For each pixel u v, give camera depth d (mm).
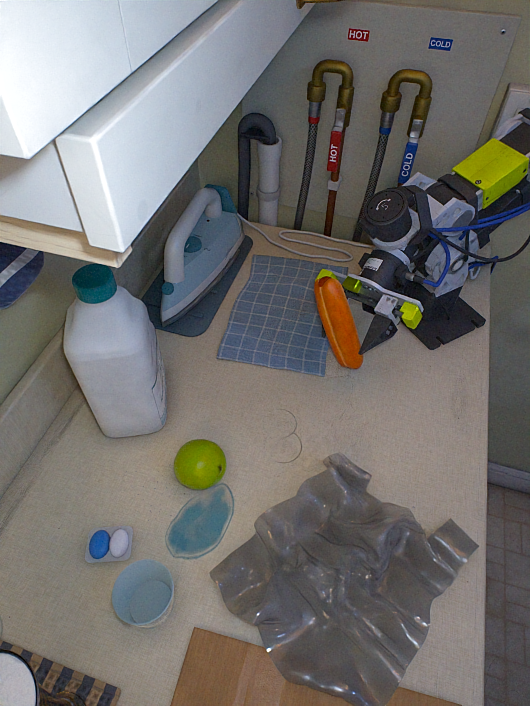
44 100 151
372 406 757
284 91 894
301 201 1009
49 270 673
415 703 513
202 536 628
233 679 526
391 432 727
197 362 811
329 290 663
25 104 144
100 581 593
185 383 783
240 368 803
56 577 596
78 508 651
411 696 517
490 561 1493
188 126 244
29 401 668
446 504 657
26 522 639
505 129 710
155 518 643
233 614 571
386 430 730
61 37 152
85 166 183
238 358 813
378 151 893
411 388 779
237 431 727
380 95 850
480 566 606
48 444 712
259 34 312
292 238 1023
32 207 213
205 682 524
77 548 618
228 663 535
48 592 585
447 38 760
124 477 680
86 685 524
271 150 937
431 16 746
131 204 208
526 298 1084
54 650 547
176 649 548
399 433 726
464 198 683
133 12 185
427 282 685
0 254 392
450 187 710
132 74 208
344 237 1109
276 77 880
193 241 874
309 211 1086
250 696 517
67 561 608
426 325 854
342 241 1011
